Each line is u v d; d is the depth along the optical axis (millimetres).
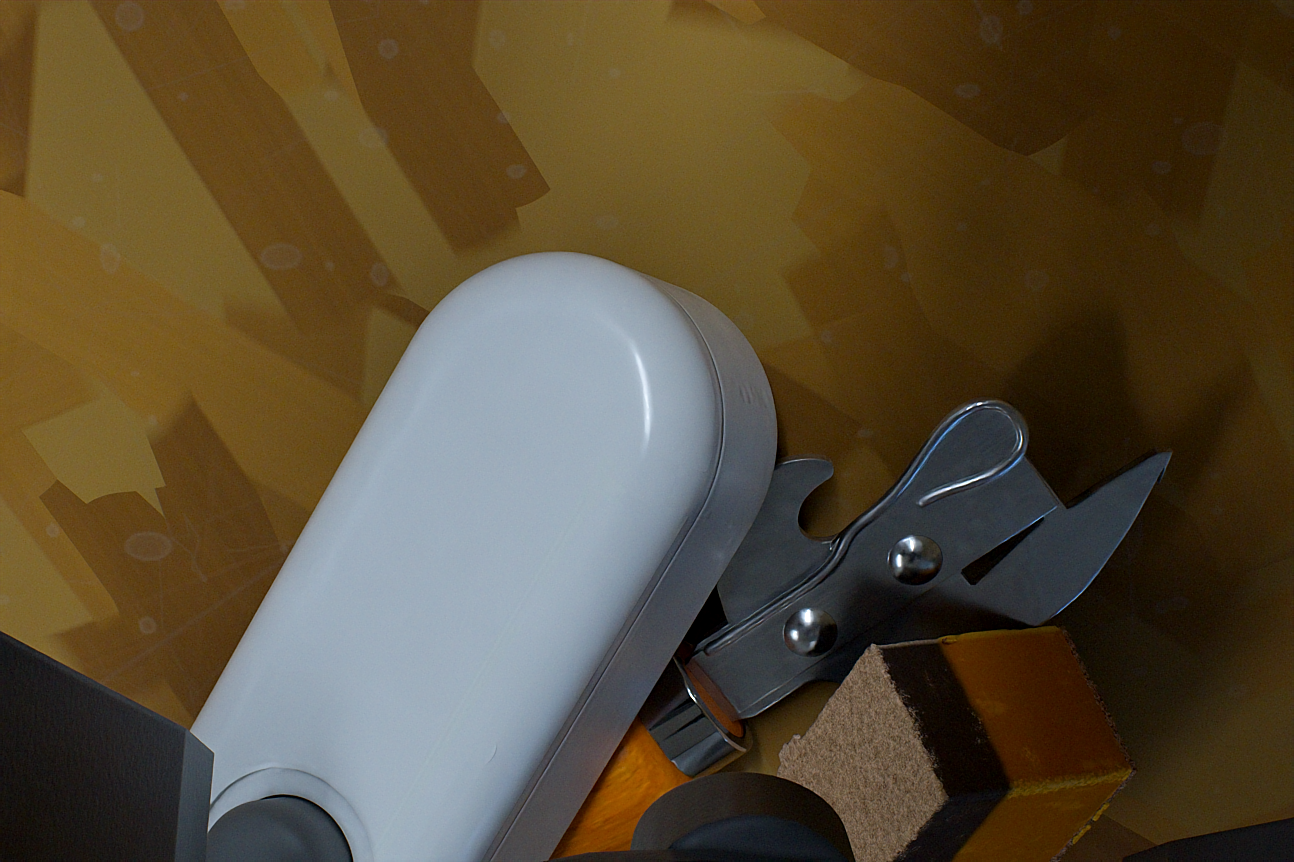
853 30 244
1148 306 256
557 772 237
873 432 262
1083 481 264
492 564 227
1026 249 254
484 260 254
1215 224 253
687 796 102
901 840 244
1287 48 245
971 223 253
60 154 249
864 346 258
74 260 254
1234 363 259
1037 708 251
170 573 269
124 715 167
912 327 257
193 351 258
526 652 225
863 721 249
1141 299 256
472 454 229
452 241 253
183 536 267
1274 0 243
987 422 249
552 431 226
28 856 152
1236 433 262
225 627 271
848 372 259
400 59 245
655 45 245
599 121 248
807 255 254
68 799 158
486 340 229
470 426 229
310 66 246
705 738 256
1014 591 257
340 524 233
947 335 258
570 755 237
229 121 248
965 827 246
